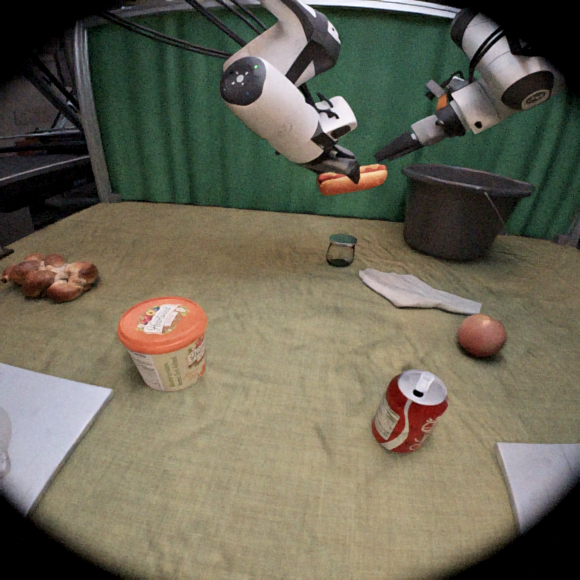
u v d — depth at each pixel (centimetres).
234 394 43.5
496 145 94.6
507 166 96.8
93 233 93.4
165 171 118.3
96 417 38.3
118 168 117.6
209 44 89.9
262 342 53.3
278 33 37.9
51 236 90.7
